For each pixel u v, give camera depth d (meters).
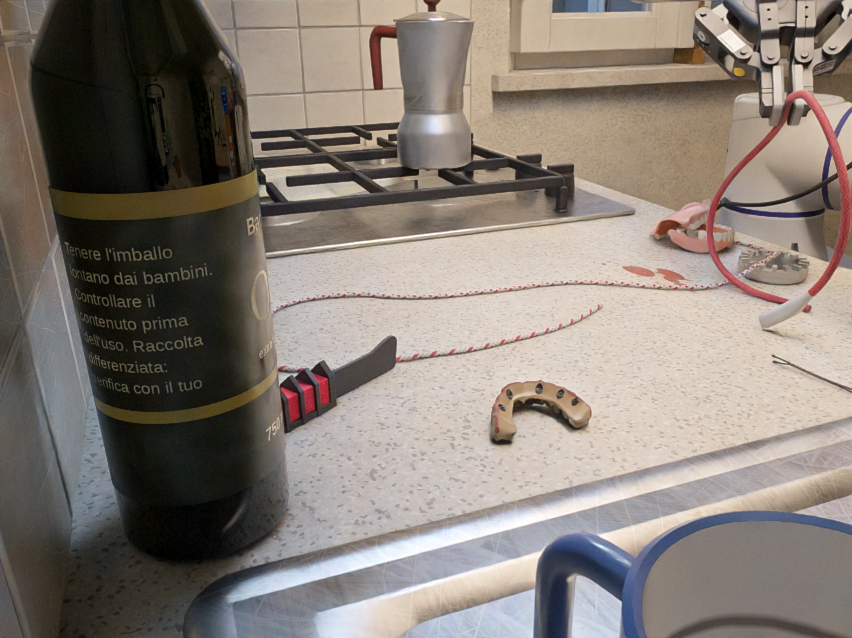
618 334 0.502
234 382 0.274
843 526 0.169
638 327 0.513
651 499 0.324
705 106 1.527
